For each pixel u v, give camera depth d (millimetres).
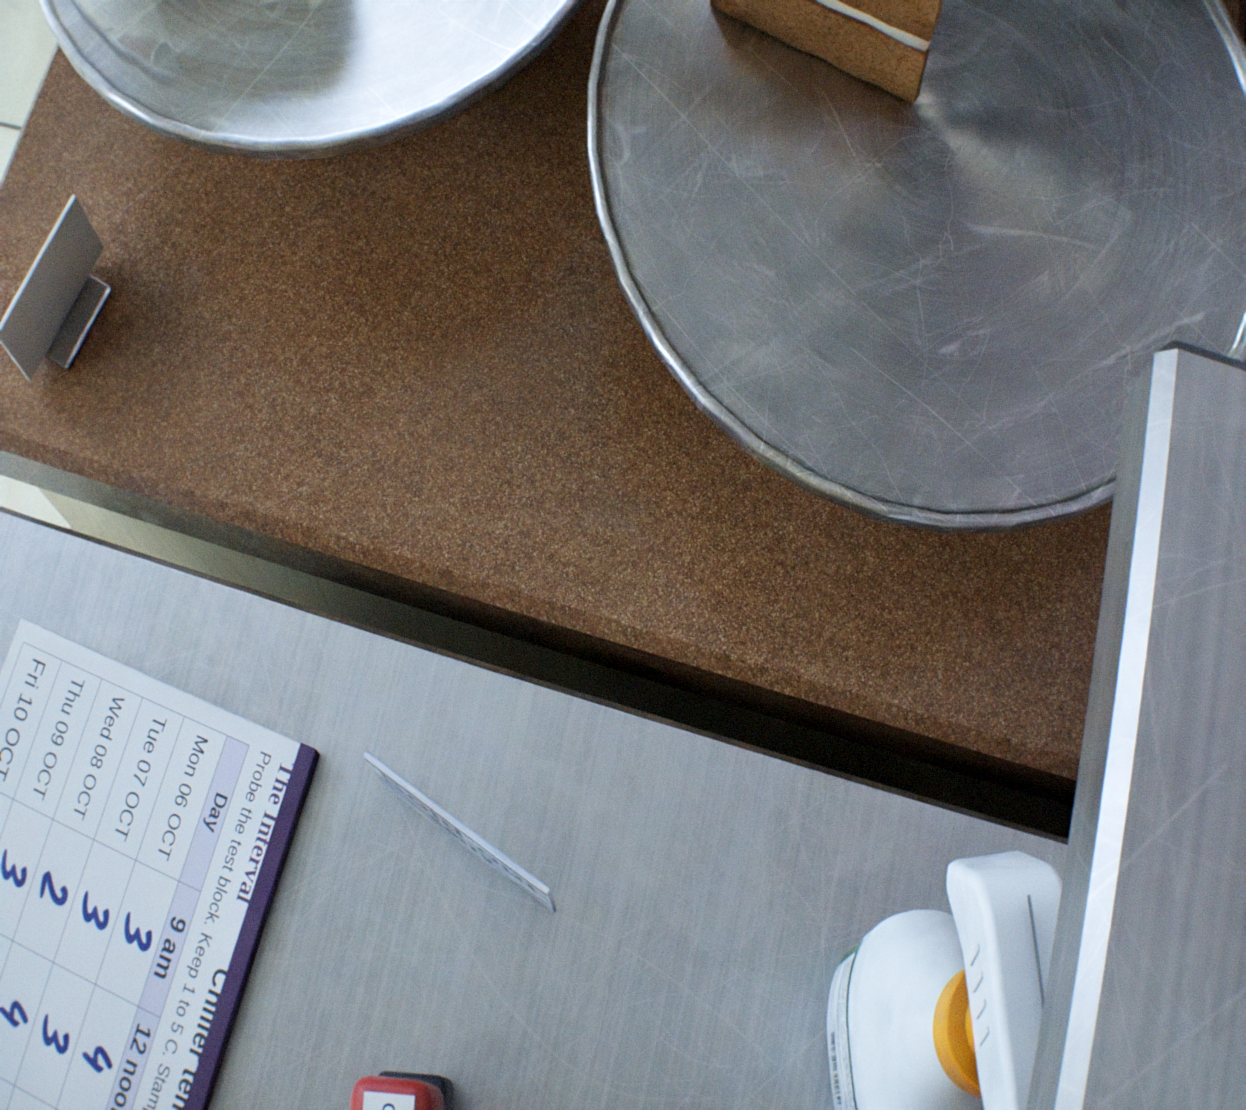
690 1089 558
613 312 661
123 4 608
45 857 578
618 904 578
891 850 582
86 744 592
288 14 604
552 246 671
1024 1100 342
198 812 583
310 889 581
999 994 351
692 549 629
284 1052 563
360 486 639
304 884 582
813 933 574
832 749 719
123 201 682
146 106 593
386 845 586
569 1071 560
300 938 576
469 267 668
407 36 599
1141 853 201
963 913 378
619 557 629
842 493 535
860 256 567
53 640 604
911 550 627
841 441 546
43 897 574
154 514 667
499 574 627
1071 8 600
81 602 616
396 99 591
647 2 602
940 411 549
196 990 563
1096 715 219
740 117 585
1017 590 622
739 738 751
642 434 644
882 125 584
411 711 601
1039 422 547
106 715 595
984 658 614
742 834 585
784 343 557
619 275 562
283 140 581
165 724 594
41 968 566
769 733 726
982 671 612
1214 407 219
